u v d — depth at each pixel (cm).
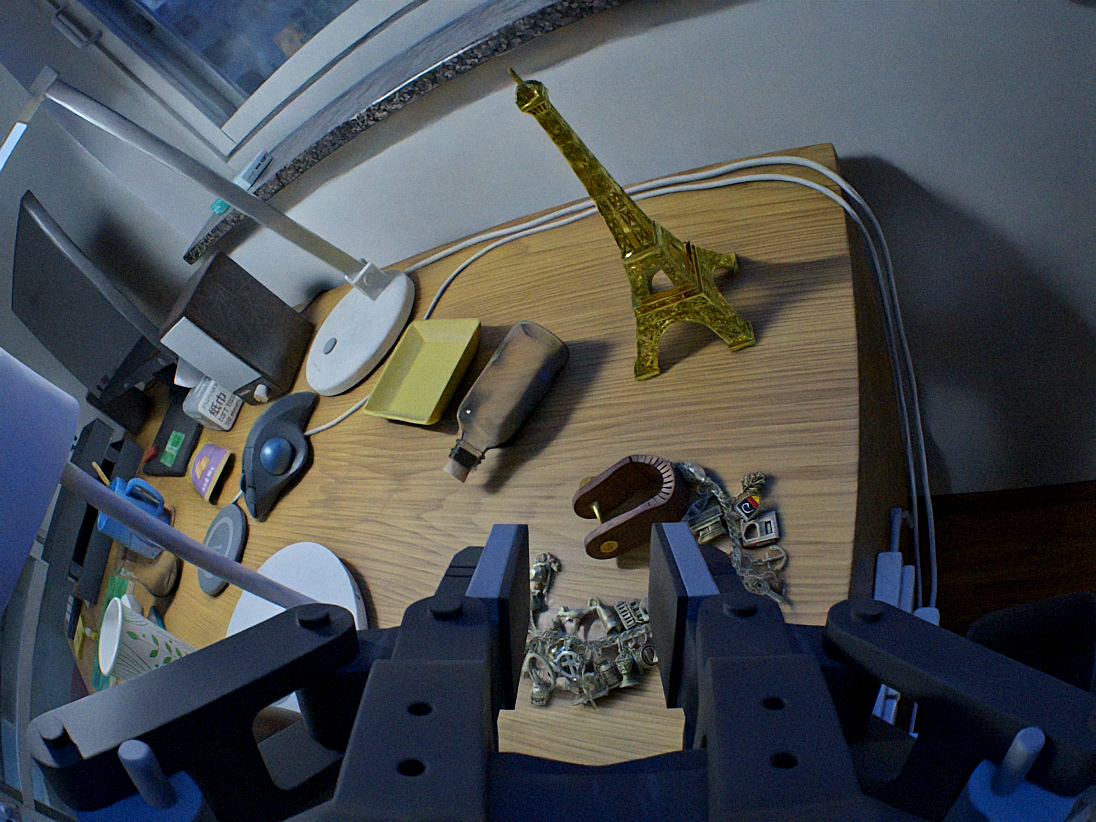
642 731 23.7
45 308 59.6
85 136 49.3
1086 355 41.4
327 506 45.5
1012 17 18.0
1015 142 27.6
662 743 22.8
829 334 28.4
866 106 32.3
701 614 7.9
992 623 52.7
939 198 36.4
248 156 65.8
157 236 67.2
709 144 40.6
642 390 33.6
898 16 24.2
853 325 27.8
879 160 36.0
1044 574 65.2
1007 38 20.1
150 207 61.1
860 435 25.2
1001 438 60.6
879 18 25.2
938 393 57.9
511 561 10.2
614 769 5.1
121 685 5.1
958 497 76.1
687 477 28.3
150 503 64.0
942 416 61.4
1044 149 26.2
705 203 38.7
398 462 42.9
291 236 47.2
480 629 7.7
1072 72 17.9
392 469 42.9
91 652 71.9
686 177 40.5
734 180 37.5
